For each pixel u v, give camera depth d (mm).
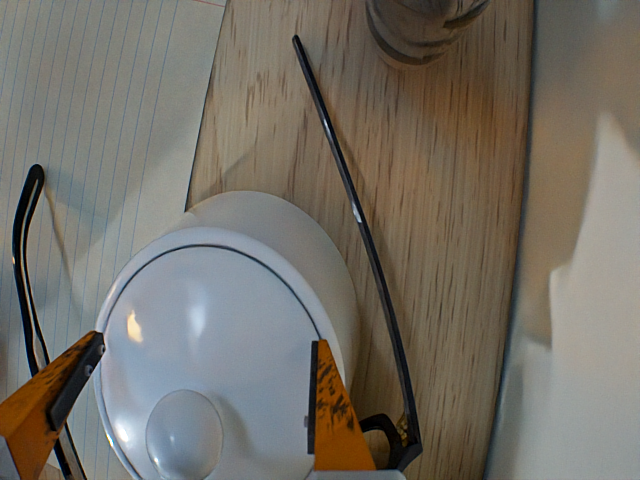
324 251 168
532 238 177
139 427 129
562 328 145
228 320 124
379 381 194
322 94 183
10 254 198
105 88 187
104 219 193
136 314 128
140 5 183
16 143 192
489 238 186
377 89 182
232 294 126
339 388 105
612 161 120
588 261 131
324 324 131
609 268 119
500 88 179
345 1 179
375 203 187
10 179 194
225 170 189
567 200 148
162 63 185
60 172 192
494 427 199
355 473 78
